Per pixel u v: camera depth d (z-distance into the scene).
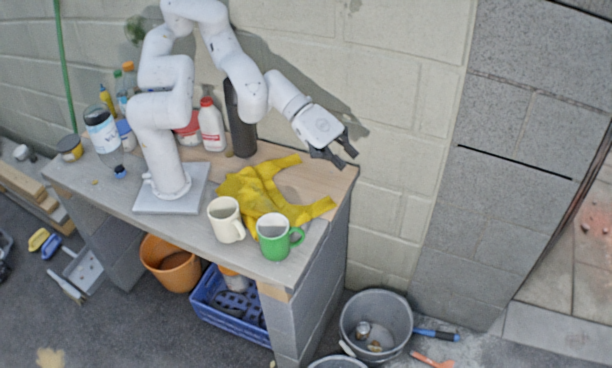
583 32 0.674
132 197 1.185
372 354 1.307
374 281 1.629
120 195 1.194
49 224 2.095
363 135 1.169
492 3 0.749
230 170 1.245
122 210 1.148
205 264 1.902
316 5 0.959
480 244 1.224
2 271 1.795
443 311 1.561
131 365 1.523
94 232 1.510
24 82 1.956
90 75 1.596
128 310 1.723
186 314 1.709
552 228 1.041
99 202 1.178
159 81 0.995
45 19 1.491
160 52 1.015
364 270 1.608
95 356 1.545
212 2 0.990
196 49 1.235
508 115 0.904
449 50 0.875
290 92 1.009
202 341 1.612
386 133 1.126
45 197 2.022
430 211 1.245
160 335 1.632
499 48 0.808
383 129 1.125
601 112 0.761
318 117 1.010
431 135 1.061
